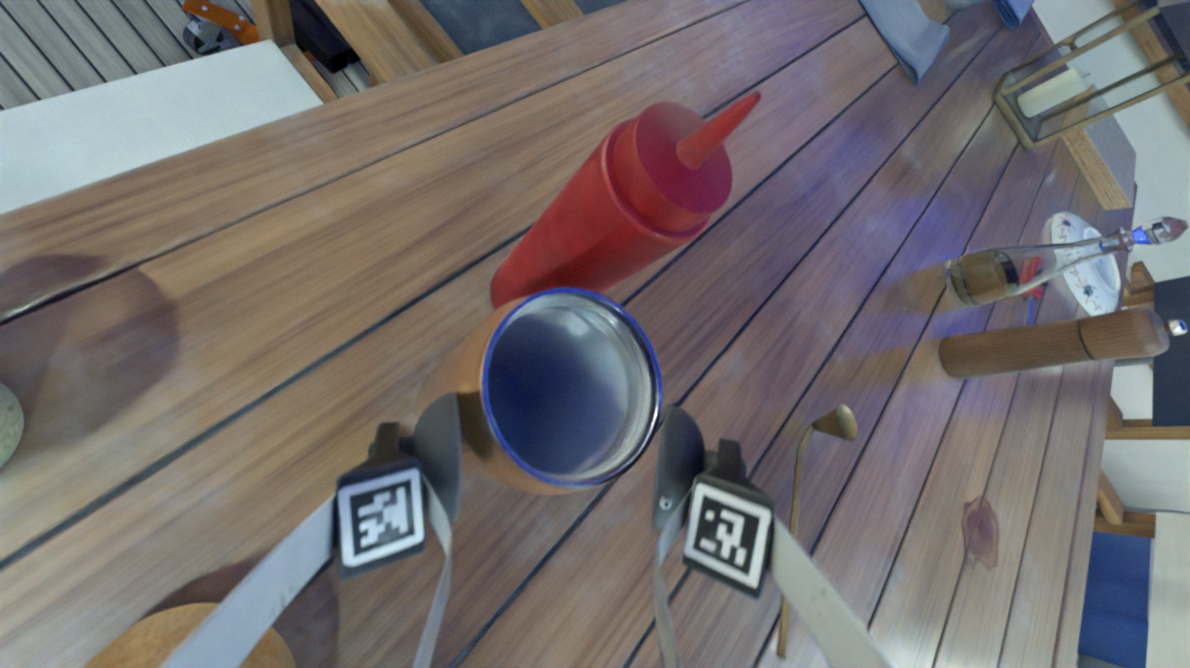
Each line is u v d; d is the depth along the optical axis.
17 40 0.805
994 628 0.465
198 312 0.230
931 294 0.567
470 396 0.140
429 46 0.683
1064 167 0.934
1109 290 0.791
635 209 0.163
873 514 0.423
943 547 0.459
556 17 0.504
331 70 0.836
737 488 0.105
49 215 0.213
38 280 0.206
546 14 0.501
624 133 0.162
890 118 0.630
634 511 0.313
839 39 0.617
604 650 0.282
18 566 0.184
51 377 0.201
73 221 0.216
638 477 0.321
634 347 0.165
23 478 0.190
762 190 0.462
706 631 0.317
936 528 0.461
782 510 0.374
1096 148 0.945
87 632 0.188
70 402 0.202
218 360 0.229
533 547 0.277
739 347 0.396
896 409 0.478
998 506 0.522
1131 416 1.856
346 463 0.244
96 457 0.201
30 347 0.200
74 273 0.212
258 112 0.529
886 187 0.579
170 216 0.233
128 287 0.220
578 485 0.136
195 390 0.222
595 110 0.385
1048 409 0.639
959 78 0.786
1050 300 0.735
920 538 0.446
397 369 0.266
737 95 0.485
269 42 0.553
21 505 0.188
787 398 0.408
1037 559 0.533
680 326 0.371
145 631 0.177
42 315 0.204
